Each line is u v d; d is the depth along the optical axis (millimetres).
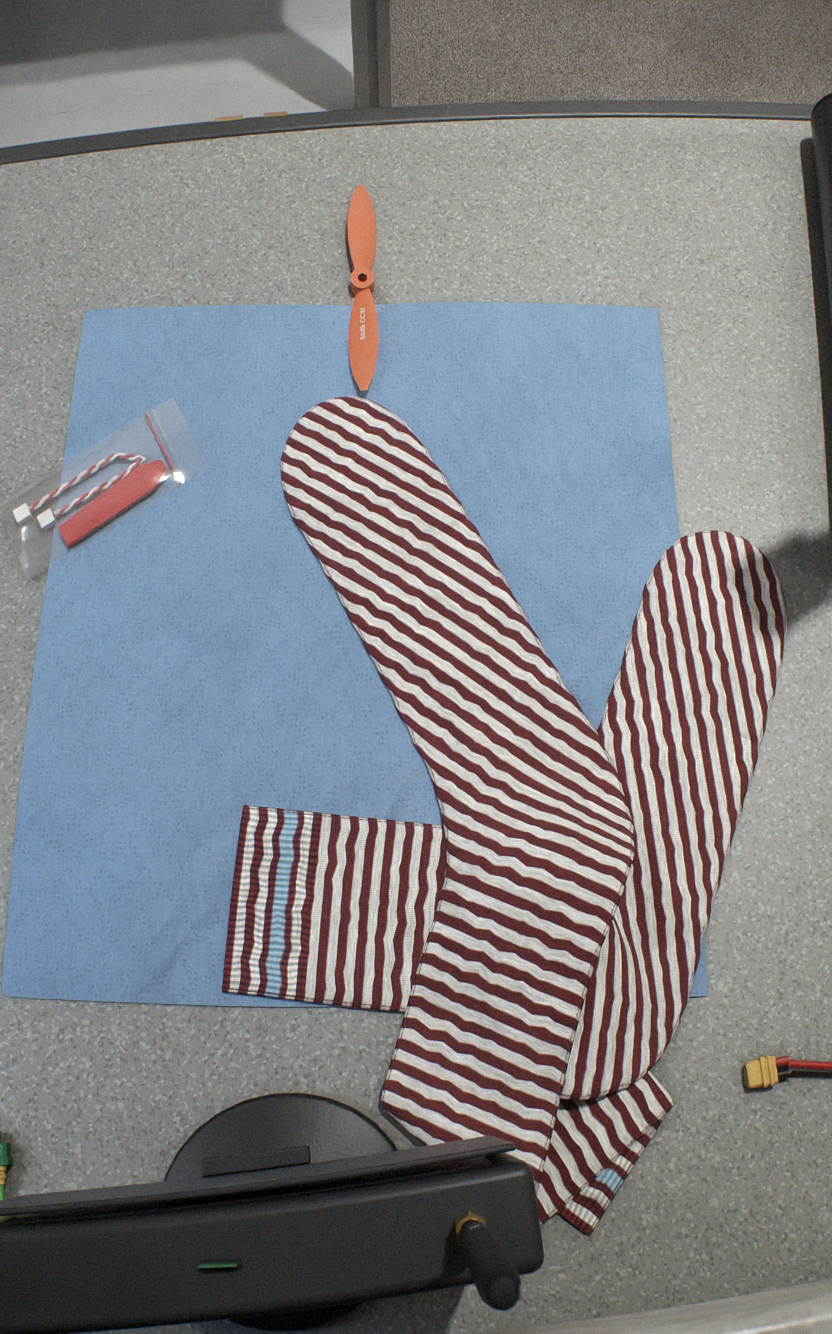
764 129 616
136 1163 433
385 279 574
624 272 577
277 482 533
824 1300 248
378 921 464
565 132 611
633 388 552
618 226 588
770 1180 432
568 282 575
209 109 1299
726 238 587
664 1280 419
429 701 495
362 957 459
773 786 487
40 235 585
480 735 490
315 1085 445
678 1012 451
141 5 1366
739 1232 425
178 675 501
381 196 593
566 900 444
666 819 479
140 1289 271
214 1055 448
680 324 567
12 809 481
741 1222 426
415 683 498
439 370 554
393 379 552
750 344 564
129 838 476
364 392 550
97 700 497
